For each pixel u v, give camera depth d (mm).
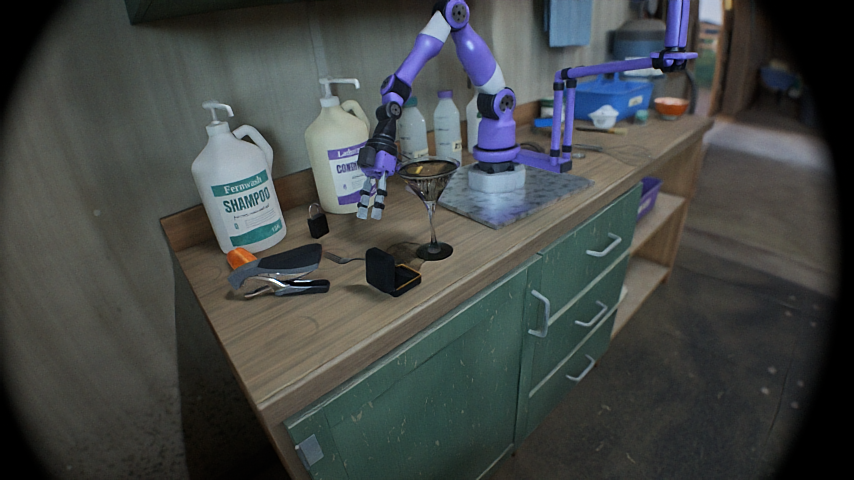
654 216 1559
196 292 709
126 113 728
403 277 658
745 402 1263
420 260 724
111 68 681
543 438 1291
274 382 494
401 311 596
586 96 1512
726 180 3051
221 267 785
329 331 573
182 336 964
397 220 893
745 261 2014
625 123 1478
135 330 878
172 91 771
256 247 814
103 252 782
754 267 1957
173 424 1020
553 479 1158
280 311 630
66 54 615
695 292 1848
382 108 745
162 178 817
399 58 1112
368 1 987
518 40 1416
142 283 858
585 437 1270
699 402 1308
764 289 1784
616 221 1058
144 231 827
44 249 699
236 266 730
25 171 633
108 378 865
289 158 1000
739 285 1843
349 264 739
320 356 528
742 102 5162
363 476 672
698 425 1228
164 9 604
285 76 920
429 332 649
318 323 592
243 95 872
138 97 732
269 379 499
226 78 834
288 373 506
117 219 781
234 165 728
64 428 816
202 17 756
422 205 955
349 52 1006
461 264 696
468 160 1237
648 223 1513
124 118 728
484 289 738
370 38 1030
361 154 726
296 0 830
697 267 2028
